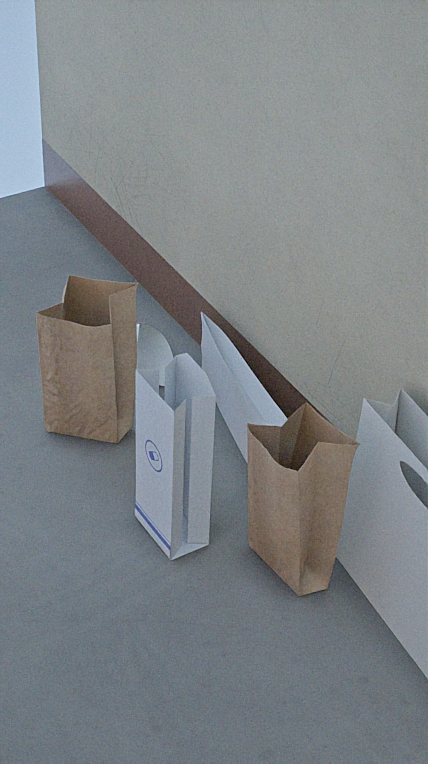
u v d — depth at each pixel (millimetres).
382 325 1755
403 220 1638
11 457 2032
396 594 1757
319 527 1779
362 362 1829
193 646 1759
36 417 2108
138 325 2164
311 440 1752
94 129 2360
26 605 1802
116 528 1923
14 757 1613
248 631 1783
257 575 1863
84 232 2535
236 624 1791
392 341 1747
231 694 1700
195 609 1809
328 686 1716
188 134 2057
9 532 1908
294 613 1811
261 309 2034
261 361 2089
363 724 1672
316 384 1960
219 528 1932
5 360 2218
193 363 1749
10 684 1698
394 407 1711
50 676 1711
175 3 1960
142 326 2216
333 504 1738
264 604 1821
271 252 1950
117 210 2387
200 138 2027
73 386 1980
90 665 1727
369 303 1765
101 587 1833
